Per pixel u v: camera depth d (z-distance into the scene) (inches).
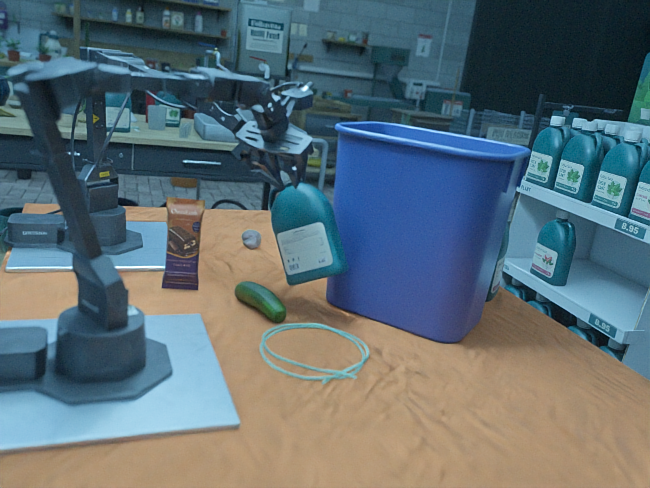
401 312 47.43
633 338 61.42
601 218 63.94
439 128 256.65
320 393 37.56
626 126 81.32
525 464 33.27
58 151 30.20
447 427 35.73
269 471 30.08
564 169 71.65
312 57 328.50
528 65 370.68
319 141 119.25
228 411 33.75
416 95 325.52
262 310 46.73
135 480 28.37
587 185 69.41
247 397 36.14
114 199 57.62
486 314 53.49
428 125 254.61
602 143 68.24
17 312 43.04
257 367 39.66
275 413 34.90
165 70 283.67
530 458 33.85
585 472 33.29
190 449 30.95
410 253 45.80
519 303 57.18
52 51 215.37
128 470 28.96
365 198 46.64
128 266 52.74
